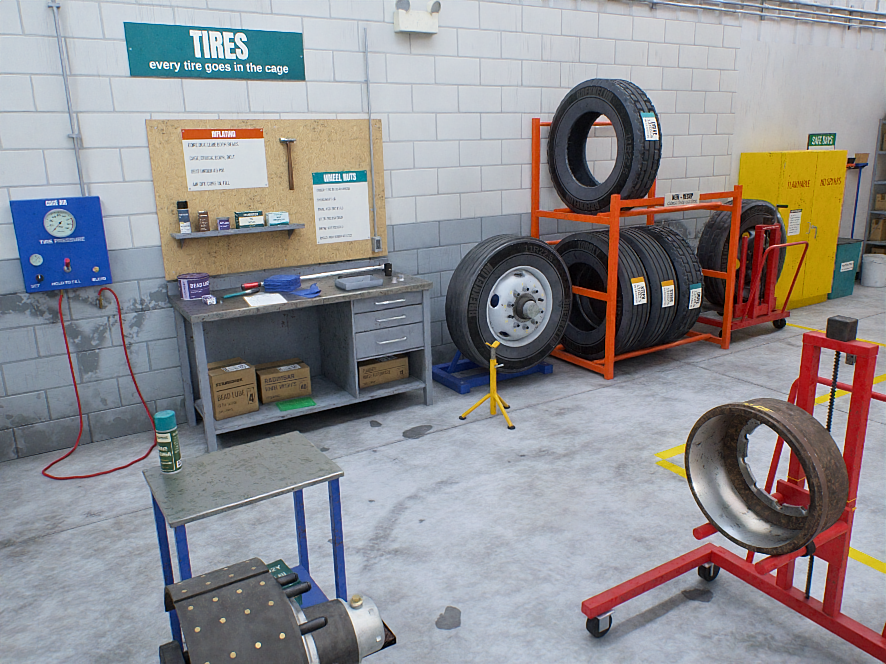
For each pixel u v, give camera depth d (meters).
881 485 3.642
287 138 4.617
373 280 4.561
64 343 4.228
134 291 4.375
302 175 4.760
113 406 4.452
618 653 2.497
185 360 4.545
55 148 3.995
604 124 6.023
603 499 3.572
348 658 1.396
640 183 5.066
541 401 4.945
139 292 4.393
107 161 4.146
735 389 5.082
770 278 6.320
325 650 1.369
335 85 4.774
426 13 4.915
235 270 4.656
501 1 5.311
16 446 4.210
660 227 5.810
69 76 3.957
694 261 5.584
